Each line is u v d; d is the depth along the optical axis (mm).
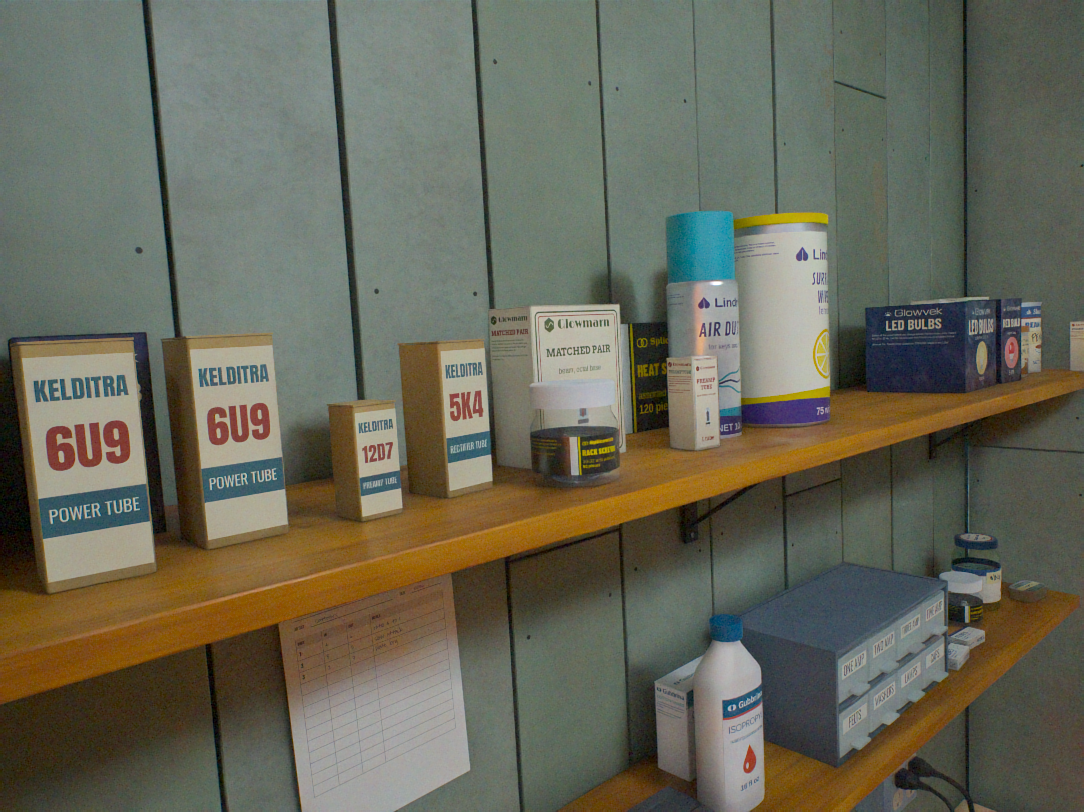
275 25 596
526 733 789
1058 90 1336
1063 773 1440
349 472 472
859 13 1178
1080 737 1414
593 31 814
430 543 413
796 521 1109
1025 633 1191
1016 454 1443
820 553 1156
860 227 1203
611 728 872
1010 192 1405
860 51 1184
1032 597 1312
